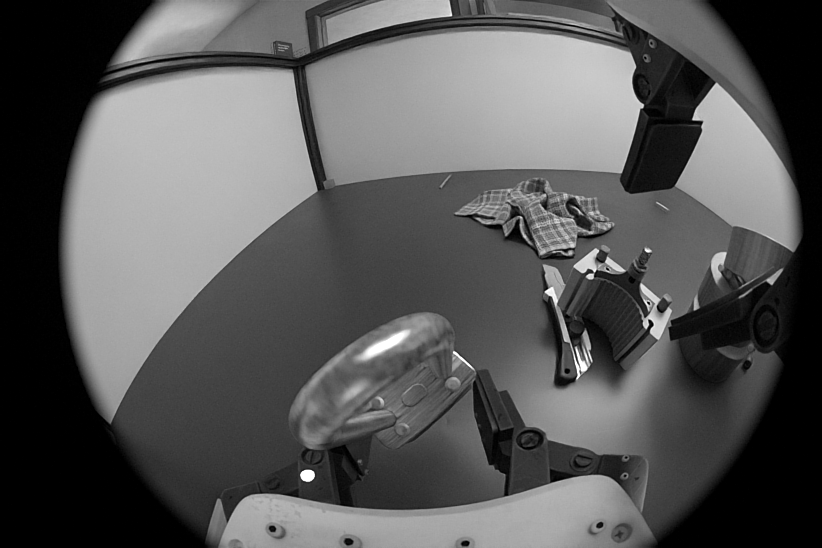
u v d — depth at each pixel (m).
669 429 0.105
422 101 0.815
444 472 0.148
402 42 0.686
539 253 0.398
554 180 0.756
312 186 0.983
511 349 0.257
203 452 0.118
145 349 0.219
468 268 0.401
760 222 0.199
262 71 0.561
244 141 0.570
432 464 0.156
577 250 0.400
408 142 0.910
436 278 0.389
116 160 0.145
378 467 0.154
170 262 0.338
